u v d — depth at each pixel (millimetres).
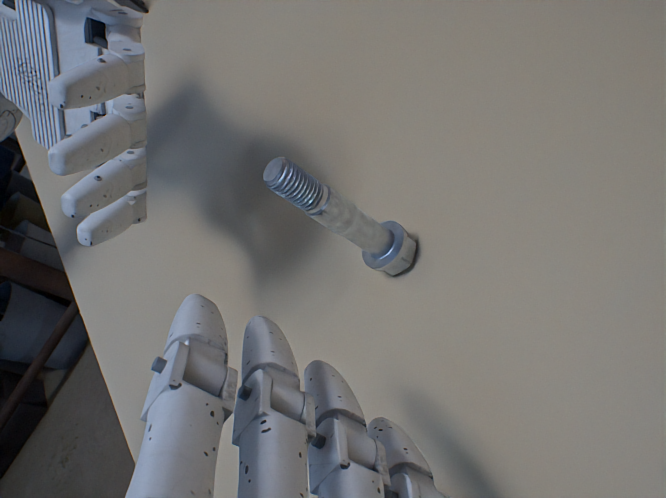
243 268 308
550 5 236
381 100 286
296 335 258
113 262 424
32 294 2243
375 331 228
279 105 353
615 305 170
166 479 89
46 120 277
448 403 194
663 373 155
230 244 326
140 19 239
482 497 174
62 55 253
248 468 108
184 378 113
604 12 216
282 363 137
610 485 152
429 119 257
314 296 261
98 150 194
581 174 195
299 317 262
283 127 339
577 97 209
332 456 124
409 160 255
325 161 297
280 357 139
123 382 344
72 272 471
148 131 484
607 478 154
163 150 446
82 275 454
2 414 2145
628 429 155
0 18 271
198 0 534
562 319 179
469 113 242
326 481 121
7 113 395
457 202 227
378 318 230
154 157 453
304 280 270
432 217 232
